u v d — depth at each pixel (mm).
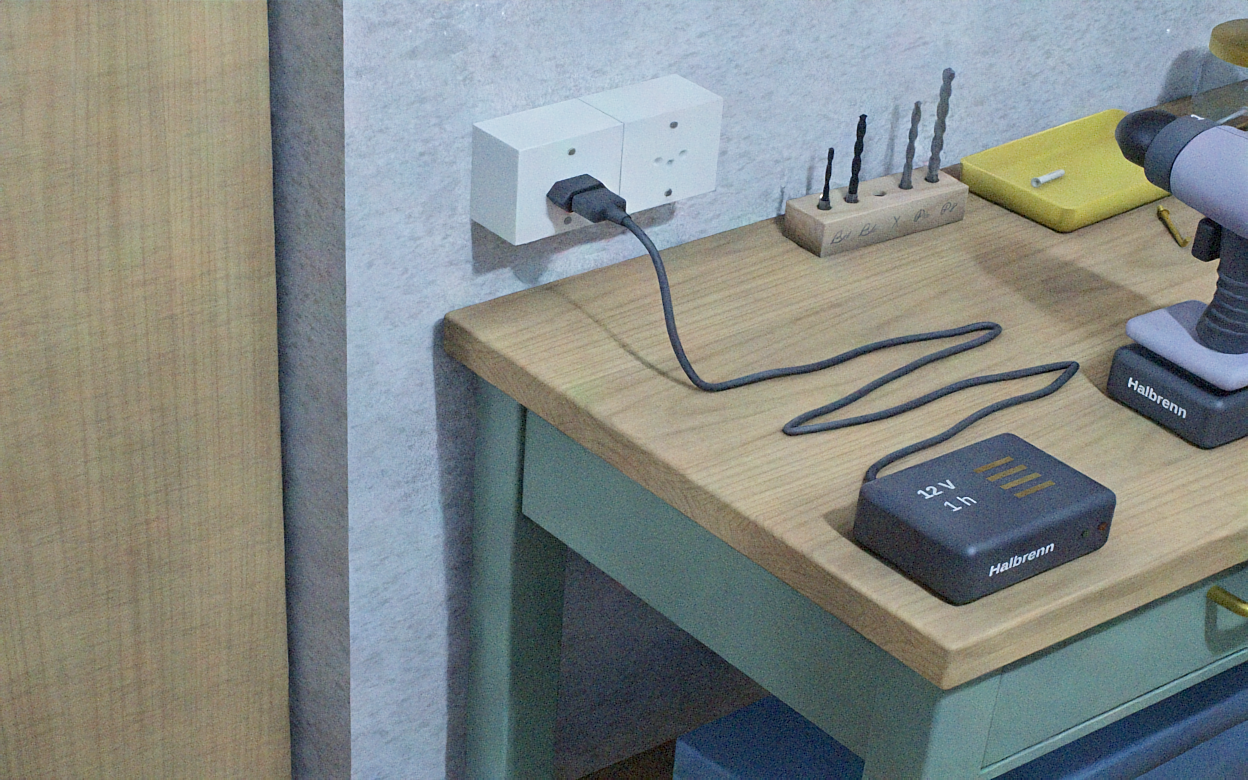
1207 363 1428
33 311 1460
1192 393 1442
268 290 1558
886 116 1719
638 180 1543
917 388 1500
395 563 1677
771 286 1603
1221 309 1416
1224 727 1771
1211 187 1375
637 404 1471
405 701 1764
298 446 1645
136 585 1632
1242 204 1360
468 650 1774
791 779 1660
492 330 1539
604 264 1635
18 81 1368
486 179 1509
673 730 1981
